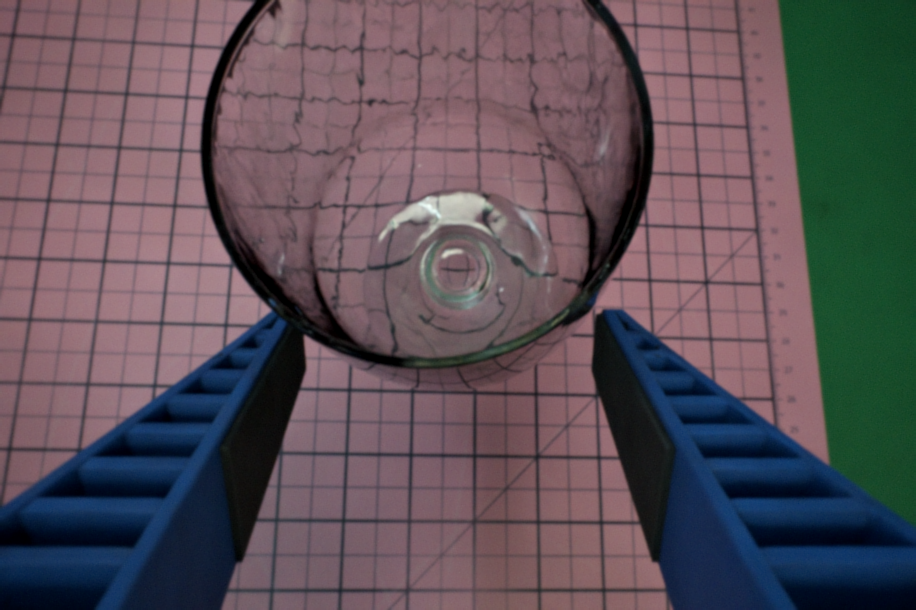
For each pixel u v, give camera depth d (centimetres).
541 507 29.5
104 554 6.9
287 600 27.8
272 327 12.8
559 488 29.7
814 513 7.7
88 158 31.3
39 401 28.8
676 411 10.0
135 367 29.4
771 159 34.3
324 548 28.4
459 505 29.2
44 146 31.3
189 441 9.1
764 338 32.1
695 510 8.3
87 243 30.5
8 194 30.7
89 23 32.9
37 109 31.7
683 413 10.0
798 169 34.6
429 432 29.8
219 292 30.4
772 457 9.2
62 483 8.1
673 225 33.0
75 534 7.7
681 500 8.8
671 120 34.3
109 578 6.9
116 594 6.4
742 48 35.6
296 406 29.6
